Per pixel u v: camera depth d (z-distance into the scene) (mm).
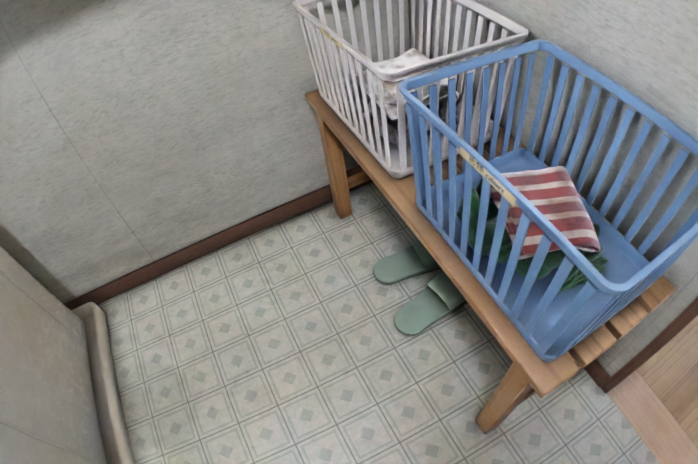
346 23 914
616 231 611
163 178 972
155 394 945
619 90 512
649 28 441
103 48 701
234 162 1043
